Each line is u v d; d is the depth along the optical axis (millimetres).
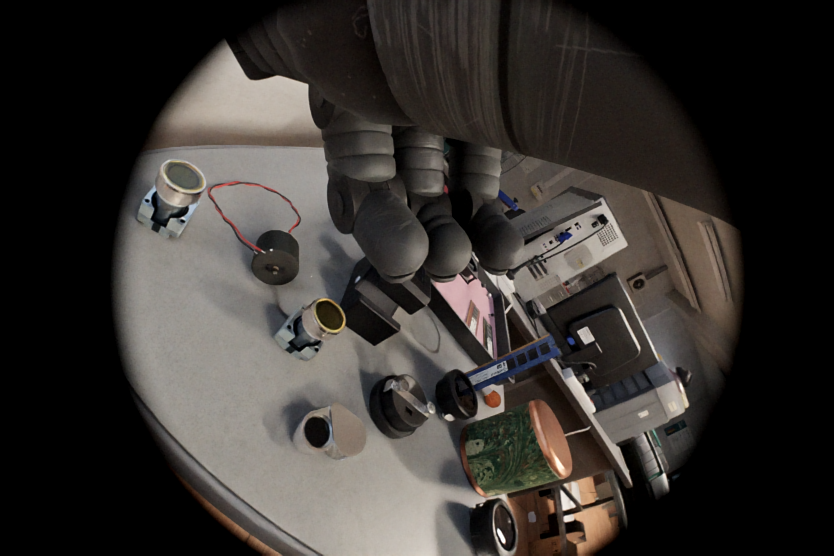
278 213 253
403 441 230
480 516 217
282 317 201
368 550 152
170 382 122
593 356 1039
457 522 223
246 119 462
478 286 657
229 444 130
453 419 279
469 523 233
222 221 197
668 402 1035
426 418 235
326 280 260
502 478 252
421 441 247
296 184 300
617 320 970
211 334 152
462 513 234
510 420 271
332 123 70
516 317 909
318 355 209
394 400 213
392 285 232
